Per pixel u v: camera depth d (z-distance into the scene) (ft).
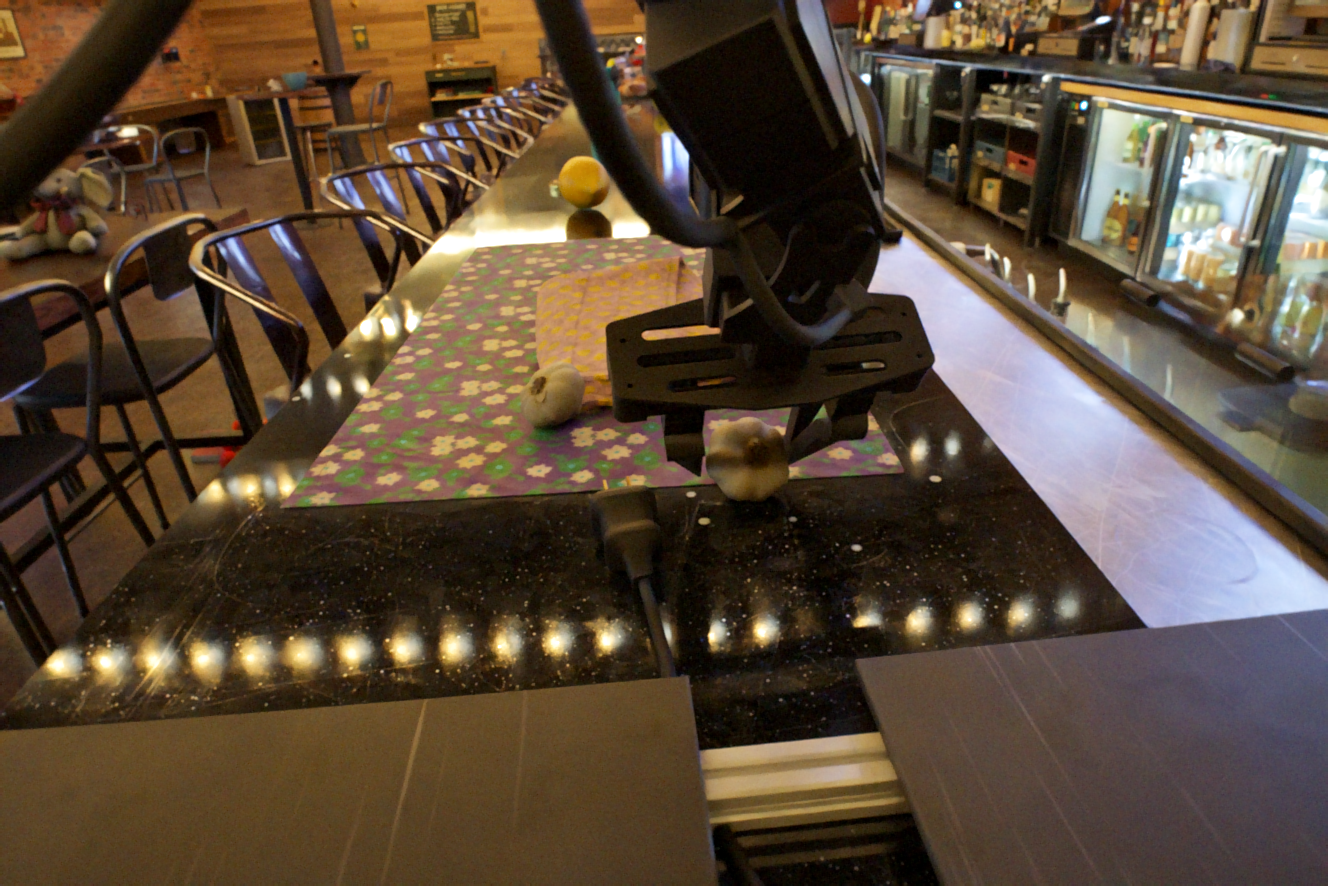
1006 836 0.752
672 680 0.961
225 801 0.829
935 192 20.902
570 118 8.140
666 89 0.619
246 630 1.210
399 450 1.719
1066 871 0.717
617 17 44.379
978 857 0.735
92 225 6.178
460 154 10.844
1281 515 1.394
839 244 0.877
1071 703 0.894
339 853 0.770
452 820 0.799
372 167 7.007
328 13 28.656
